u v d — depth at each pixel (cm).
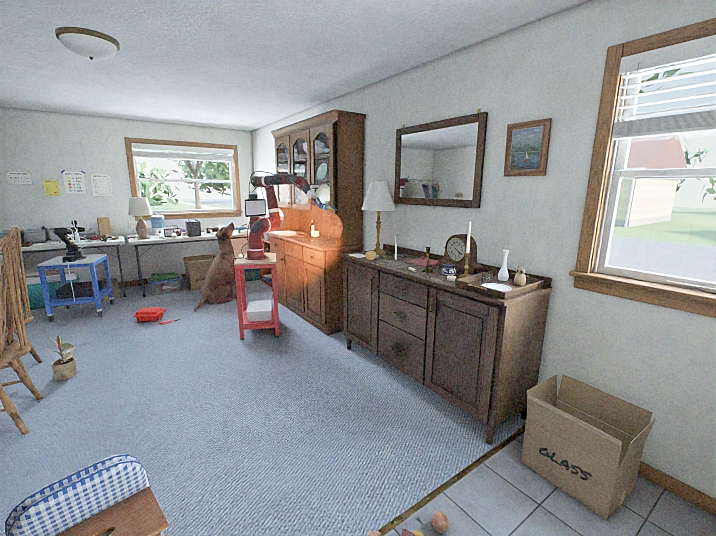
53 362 253.3
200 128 509.4
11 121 394.6
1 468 171.2
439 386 212.4
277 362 280.1
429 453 184.5
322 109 371.1
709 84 135.5
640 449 155.1
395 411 219.4
